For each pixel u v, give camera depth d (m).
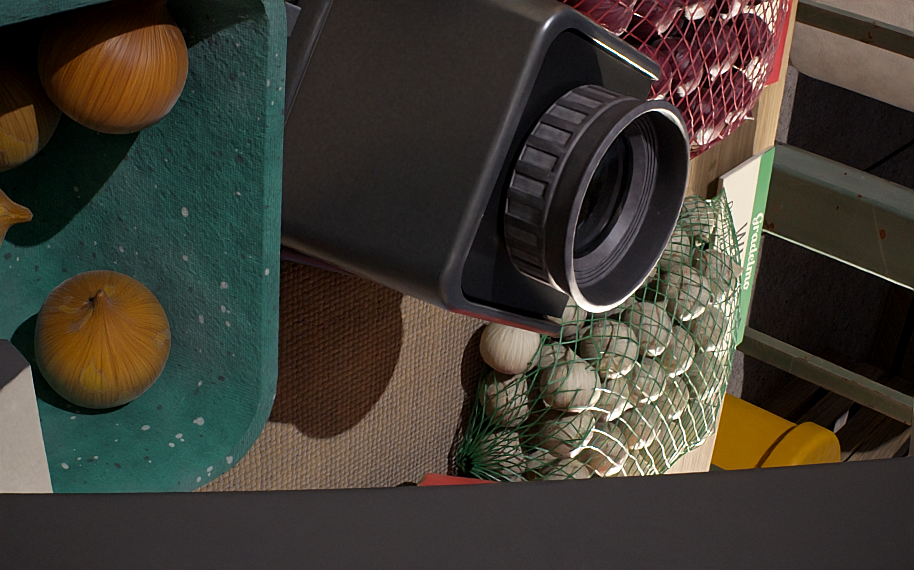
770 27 0.573
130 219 0.297
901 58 1.586
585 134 0.305
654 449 0.558
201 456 0.291
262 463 0.413
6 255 0.305
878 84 1.668
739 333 0.667
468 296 0.327
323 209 0.329
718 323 0.551
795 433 2.151
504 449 0.494
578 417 0.483
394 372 0.452
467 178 0.307
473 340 0.484
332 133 0.331
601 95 0.316
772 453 2.115
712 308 0.528
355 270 0.326
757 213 0.630
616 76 0.337
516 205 0.312
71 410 0.293
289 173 0.336
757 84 0.489
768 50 0.483
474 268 0.317
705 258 0.540
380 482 0.469
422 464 0.487
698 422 0.577
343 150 0.328
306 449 0.428
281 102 0.268
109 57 0.245
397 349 0.448
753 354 0.960
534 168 0.308
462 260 0.309
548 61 0.310
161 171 0.286
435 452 0.491
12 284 0.309
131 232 0.298
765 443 2.152
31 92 0.257
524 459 0.498
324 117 0.333
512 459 0.494
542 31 0.303
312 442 0.429
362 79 0.328
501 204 0.316
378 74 0.325
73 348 0.277
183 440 0.294
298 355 0.408
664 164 0.339
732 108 0.496
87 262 0.309
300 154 0.335
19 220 0.257
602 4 0.404
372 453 0.459
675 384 0.546
